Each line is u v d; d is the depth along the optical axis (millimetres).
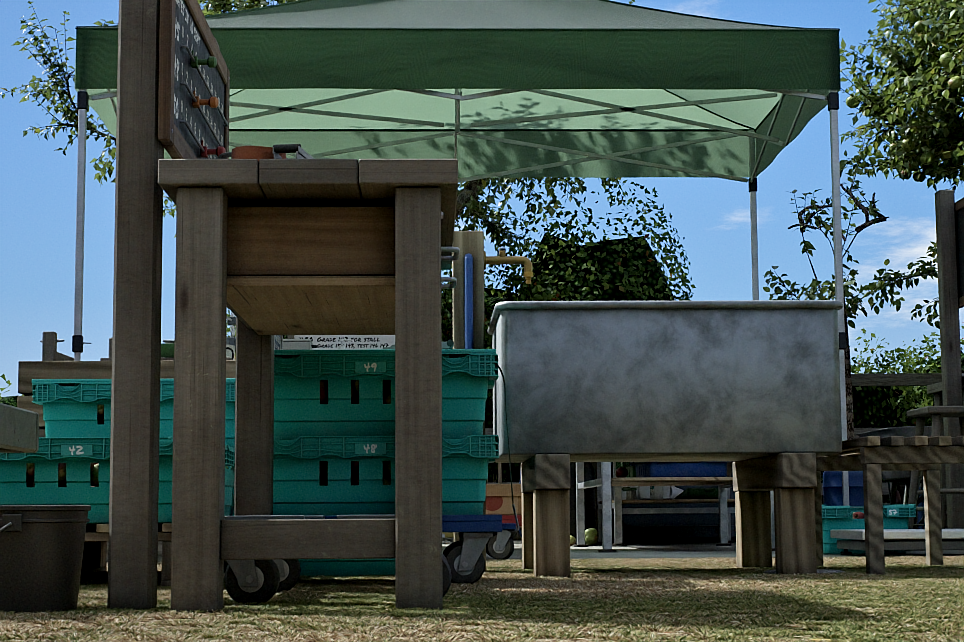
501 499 6141
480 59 7548
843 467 5009
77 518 2885
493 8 8239
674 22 7934
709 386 4380
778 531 4369
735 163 9562
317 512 3889
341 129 9504
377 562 4465
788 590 3368
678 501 8886
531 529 4877
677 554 6898
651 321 4395
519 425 4352
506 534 6146
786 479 4318
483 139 9529
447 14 8165
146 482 2909
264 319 3462
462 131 9530
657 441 4359
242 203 3065
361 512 3892
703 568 4852
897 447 4337
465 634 2230
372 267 2989
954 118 10124
